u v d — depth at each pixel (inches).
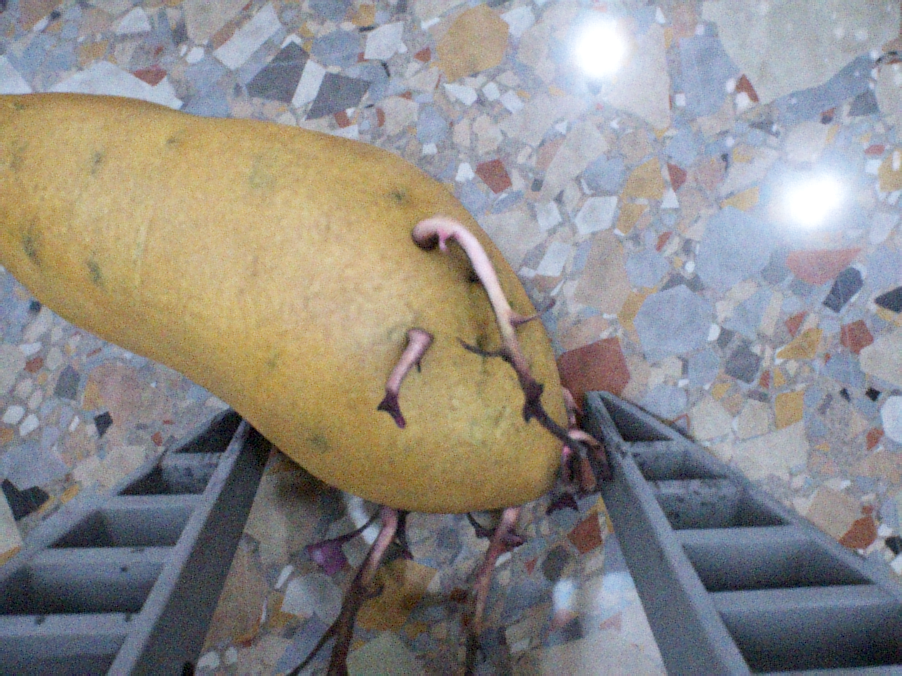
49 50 5.23
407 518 5.10
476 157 5.18
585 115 5.18
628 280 5.14
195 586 3.18
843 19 5.18
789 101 5.17
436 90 5.19
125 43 5.23
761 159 5.16
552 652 5.06
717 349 5.12
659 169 5.16
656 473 4.10
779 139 5.16
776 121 5.17
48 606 3.18
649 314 5.13
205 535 3.34
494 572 5.08
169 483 3.95
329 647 5.08
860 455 5.09
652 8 5.20
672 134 5.17
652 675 5.05
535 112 5.18
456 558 5.09
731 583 3.34
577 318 5.13
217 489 3.62
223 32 5.22
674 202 5.15
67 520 3.35
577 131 5.18
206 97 5.21
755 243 5.14
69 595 3.16
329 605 5.09
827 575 3.17
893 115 5.16
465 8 5.21
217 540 3.53
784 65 5.18
